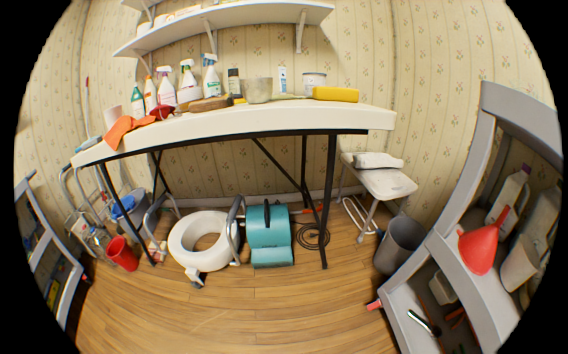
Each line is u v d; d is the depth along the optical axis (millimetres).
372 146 1040
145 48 445
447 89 433
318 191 1155
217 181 1026
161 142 265
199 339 327
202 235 860
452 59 329
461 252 186
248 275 662
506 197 135
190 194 1050
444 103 479
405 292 382
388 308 345
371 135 996
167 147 327
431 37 382
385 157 776
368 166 748
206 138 334
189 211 1054
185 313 421
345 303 513
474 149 147
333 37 665
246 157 971
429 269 429
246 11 434
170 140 267
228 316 460
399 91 794
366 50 707
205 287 570
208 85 603
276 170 1042
